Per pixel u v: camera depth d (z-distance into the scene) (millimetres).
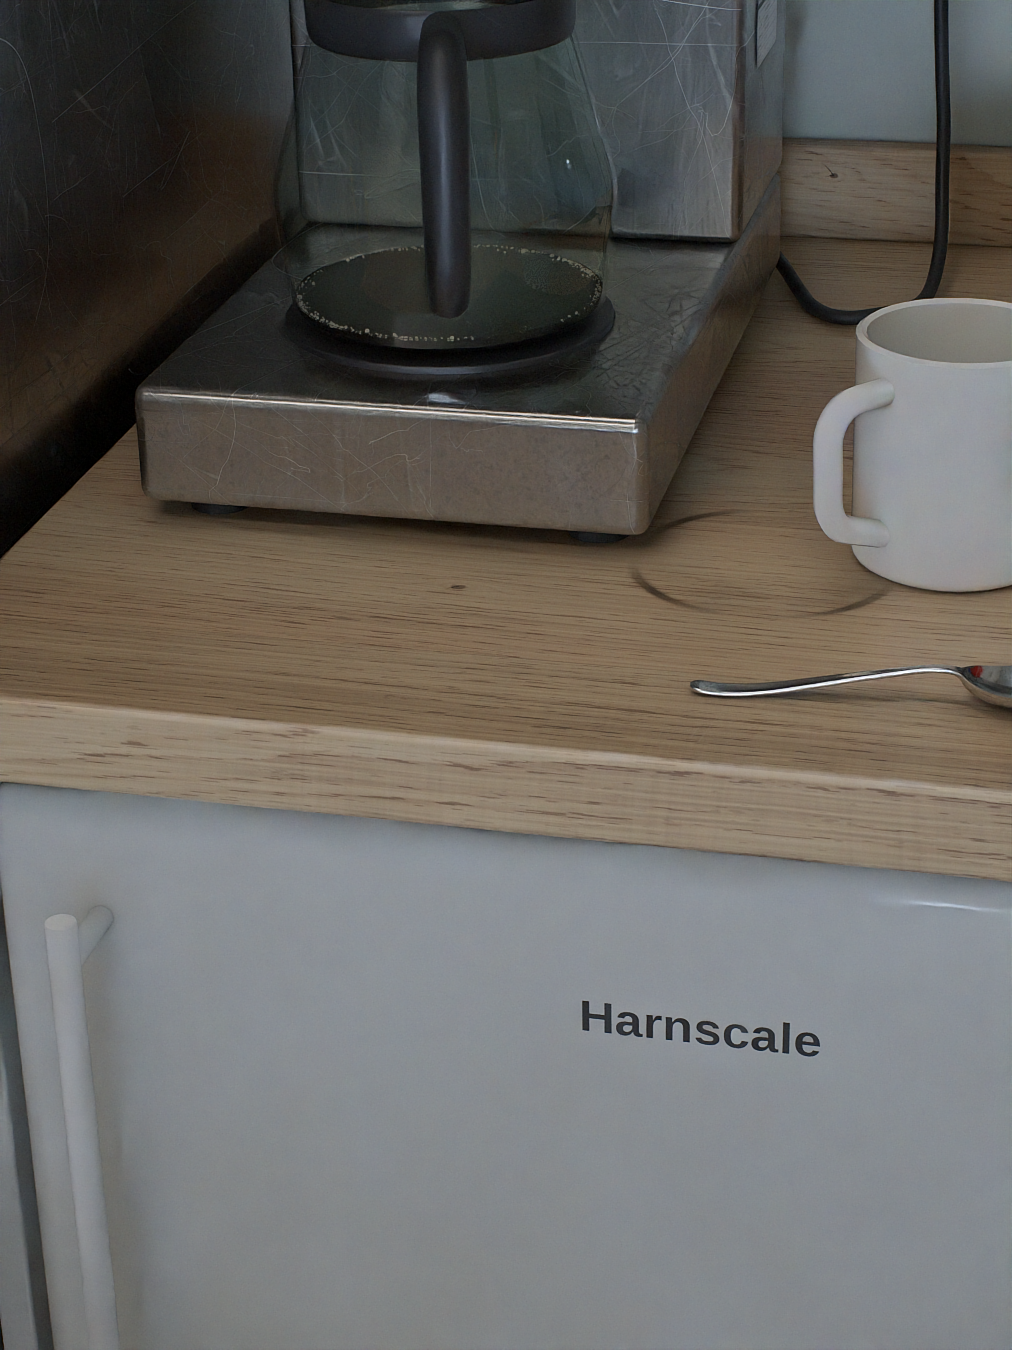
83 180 1206
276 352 1133
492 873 1000
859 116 1445
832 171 1445
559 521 1080
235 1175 1088
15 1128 1125
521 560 1085
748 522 1116
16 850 1045
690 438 1157
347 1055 1050
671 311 1170
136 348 1286
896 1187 1018
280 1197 1087
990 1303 1030
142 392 1100
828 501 1022
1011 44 1411
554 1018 1021
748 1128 1022
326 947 1031
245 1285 1111
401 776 958
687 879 983
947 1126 1001
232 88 1387
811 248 1447
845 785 920
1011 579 1047
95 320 1233
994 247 1442
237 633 1029
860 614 1034
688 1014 1006
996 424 1015
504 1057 1034
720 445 1193
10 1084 1116
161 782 983
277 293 1203
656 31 1217
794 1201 1031
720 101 1223
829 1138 1015
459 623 1033
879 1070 998
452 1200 1068
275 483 1102
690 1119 1026
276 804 975
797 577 1066
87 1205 1055
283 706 973
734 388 1257
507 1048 1031
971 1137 1001
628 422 1057
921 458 1025
